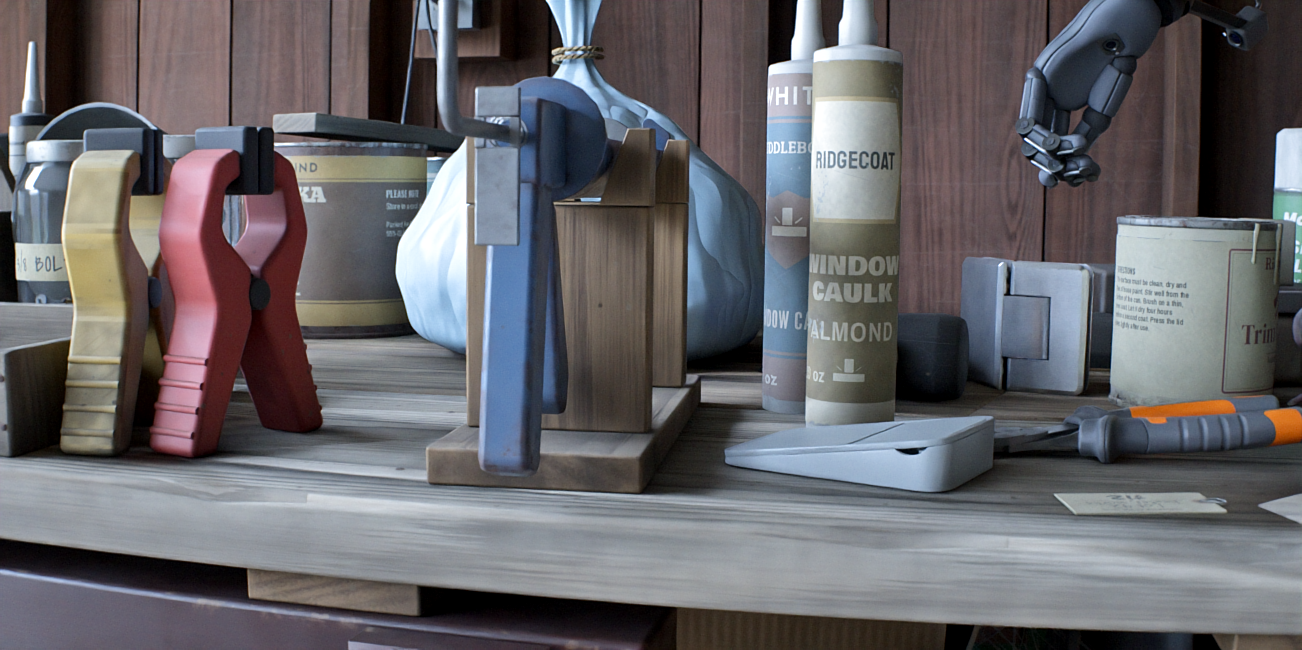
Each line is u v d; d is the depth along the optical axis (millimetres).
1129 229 825
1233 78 1826
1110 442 650
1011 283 900
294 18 2101
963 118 1911
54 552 663
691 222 969
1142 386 817
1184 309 794
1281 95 1814
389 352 1075
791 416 797
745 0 1864
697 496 588
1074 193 1889
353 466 637
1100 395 888
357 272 1157
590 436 631
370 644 561
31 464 617
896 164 708
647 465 604
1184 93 1757
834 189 705
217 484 594
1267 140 1826
